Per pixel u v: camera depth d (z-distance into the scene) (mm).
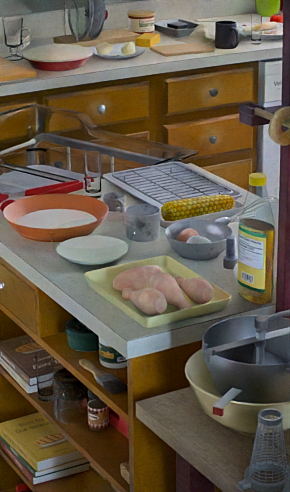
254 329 2210
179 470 2299
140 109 4350
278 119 2041
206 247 2535
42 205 2840
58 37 4644
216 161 4608
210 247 2538
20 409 3133
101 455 2543
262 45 4577
